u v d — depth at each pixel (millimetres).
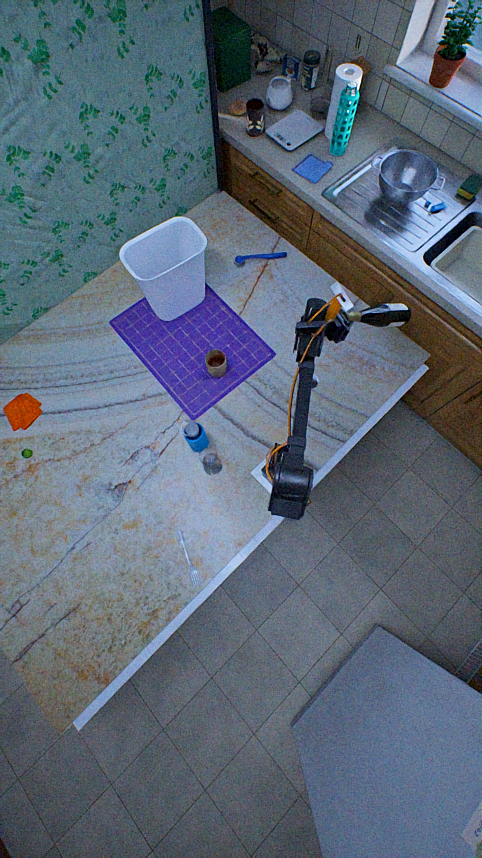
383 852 835
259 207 1879
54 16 948
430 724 1022
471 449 1874
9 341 1540
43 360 1510
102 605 1213
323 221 1608
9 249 1282
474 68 1455
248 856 1533
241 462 1364
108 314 1579
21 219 1240
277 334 1539
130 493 1331
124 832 1562
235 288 1616
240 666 1754
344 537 1939
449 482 2027
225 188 1983
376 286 1620
